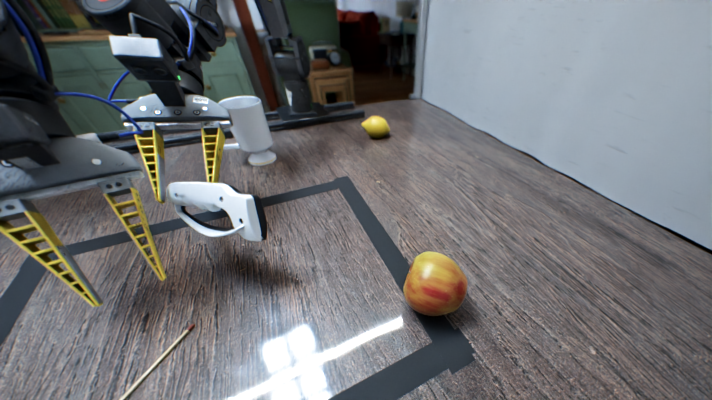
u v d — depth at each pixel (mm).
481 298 328
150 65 273
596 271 365
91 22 1767
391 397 244
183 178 517
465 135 714
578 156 533
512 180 543
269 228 414
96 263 353
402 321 302
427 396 246
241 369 259
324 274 349
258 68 2506
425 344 282
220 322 295
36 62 206
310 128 723
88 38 1649
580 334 295
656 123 407
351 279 344
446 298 262
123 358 264
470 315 310
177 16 335
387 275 351
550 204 482
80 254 364
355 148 637
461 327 298
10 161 201
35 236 388
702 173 381
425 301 263
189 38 351
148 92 1956
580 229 432
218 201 279
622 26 406
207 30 369
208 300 316
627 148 452
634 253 393
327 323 297
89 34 1659
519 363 270
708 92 350
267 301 317
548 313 314
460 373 262
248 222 267
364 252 381
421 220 438
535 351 280
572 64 491
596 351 281
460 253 384
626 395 251
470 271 359
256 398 241
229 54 2042
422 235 411
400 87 3850
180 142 618
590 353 280
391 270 357
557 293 336
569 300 329
